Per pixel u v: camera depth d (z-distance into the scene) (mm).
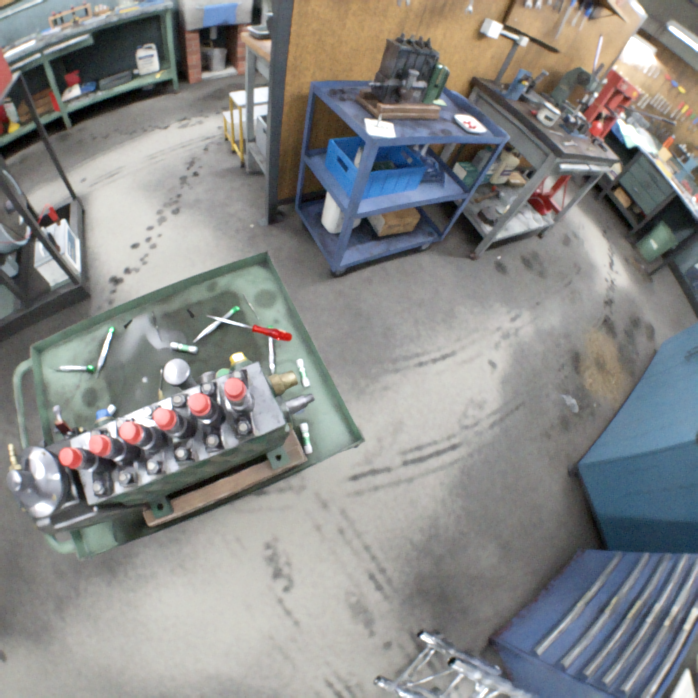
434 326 1618
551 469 1420
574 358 1723
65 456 224
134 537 449
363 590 1103
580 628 750
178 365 372
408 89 857
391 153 1340
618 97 1189
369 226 1640
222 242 1614
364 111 963
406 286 1685
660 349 1805
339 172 1211
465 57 1073
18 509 943
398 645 1015
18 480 207
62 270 1144
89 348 557
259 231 1676
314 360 626
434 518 1257
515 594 1146
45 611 790
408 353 1535
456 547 1217
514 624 1046
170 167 1793
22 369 492
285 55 857
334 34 833
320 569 1117
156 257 1522
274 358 615
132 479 292
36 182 1621
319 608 1051
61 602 835
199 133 1971
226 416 337
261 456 524
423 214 1737
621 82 1017
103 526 443
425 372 1512
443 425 1425
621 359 1822
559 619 881
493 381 1556
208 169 1822
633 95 1148
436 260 1797
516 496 1341
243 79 2409
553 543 1265
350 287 1624
